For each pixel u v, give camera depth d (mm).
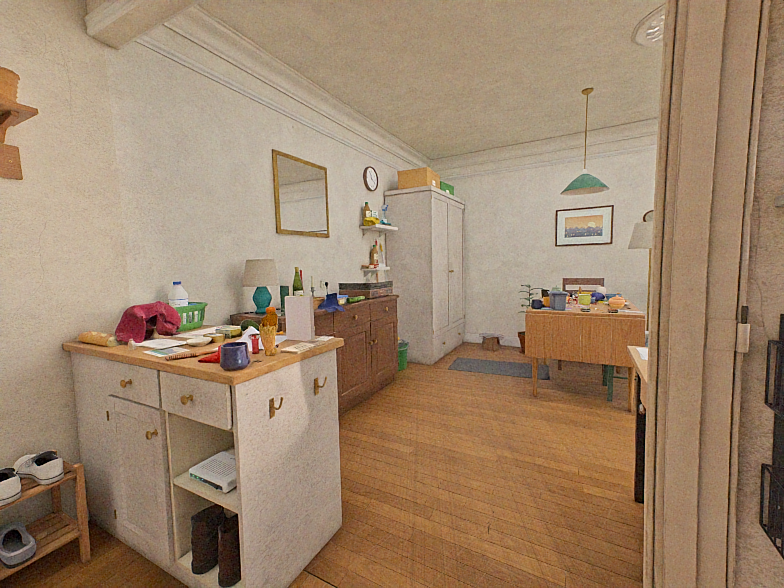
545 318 2822
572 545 1449
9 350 1448
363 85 2859
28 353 1495
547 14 2109
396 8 2019
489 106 3308
